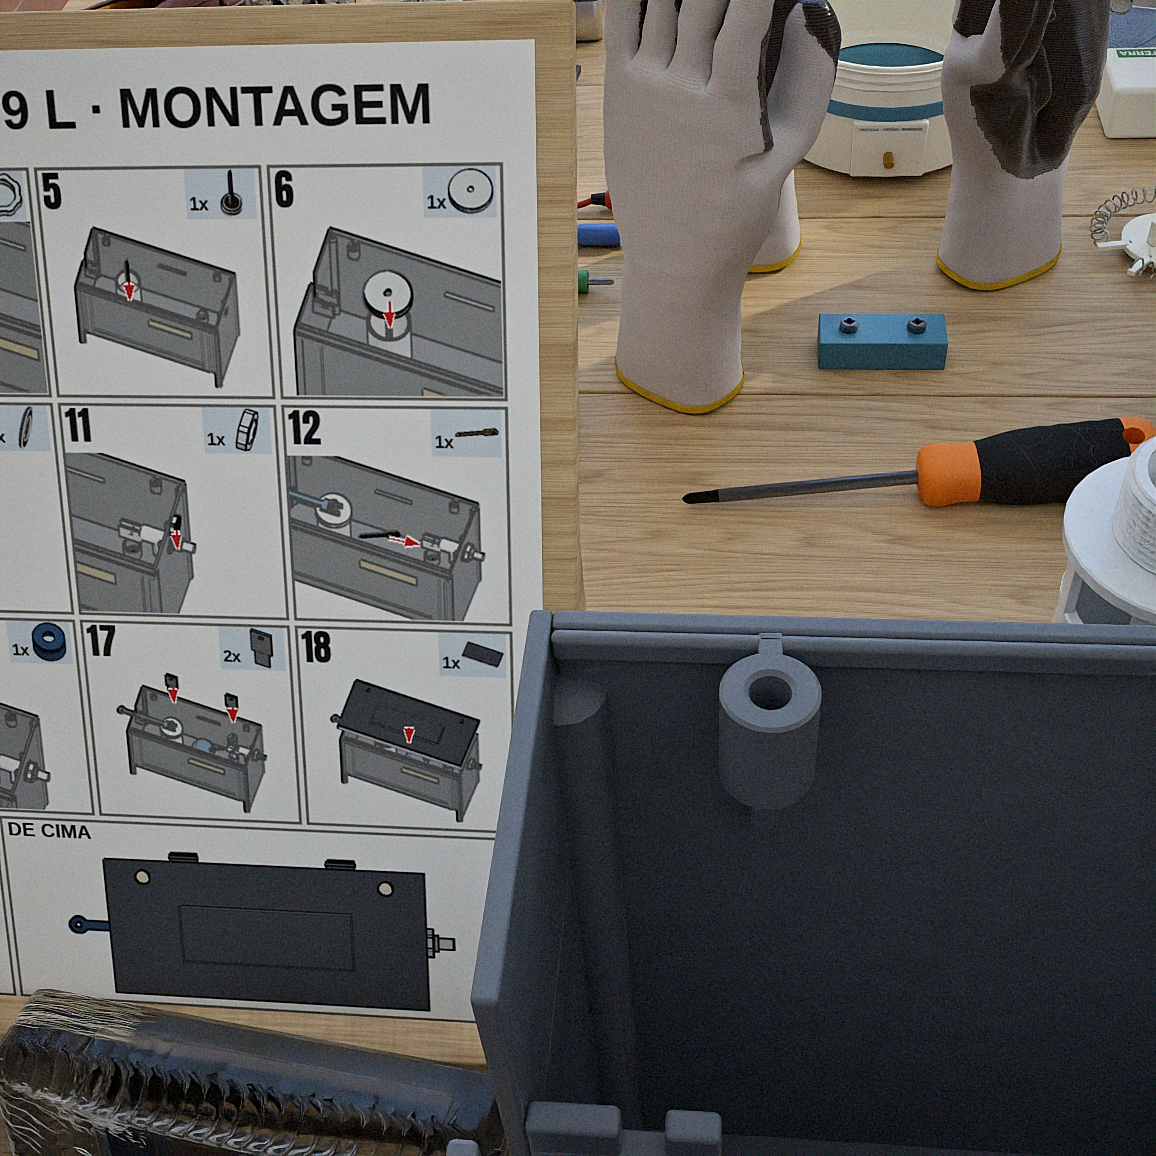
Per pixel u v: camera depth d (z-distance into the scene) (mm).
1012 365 690
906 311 724
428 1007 456
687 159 587
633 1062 348
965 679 237
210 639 432
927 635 231
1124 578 393
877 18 852
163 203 400
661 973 321
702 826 277
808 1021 331
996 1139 369
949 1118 363
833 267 754
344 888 448
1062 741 247
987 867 277
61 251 407
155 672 437
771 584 604
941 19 837
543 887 235
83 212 403
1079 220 768
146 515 424
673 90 573
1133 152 809
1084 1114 353
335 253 397
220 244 401
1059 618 431
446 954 450
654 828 279
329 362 406
